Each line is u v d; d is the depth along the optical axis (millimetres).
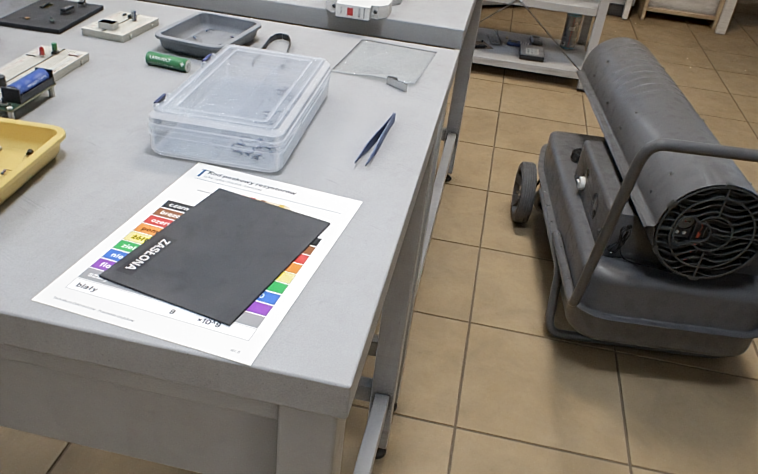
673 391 1519
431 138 704
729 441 1412
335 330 447
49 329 432
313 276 492
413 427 1367
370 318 460
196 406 547
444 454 1319
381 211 574
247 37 870
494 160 2381
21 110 668
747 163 2551
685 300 1393
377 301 476
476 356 1554
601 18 2843
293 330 443
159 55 784
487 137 2532
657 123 1514
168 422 563
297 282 484
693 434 1419
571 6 2845
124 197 556
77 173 580
